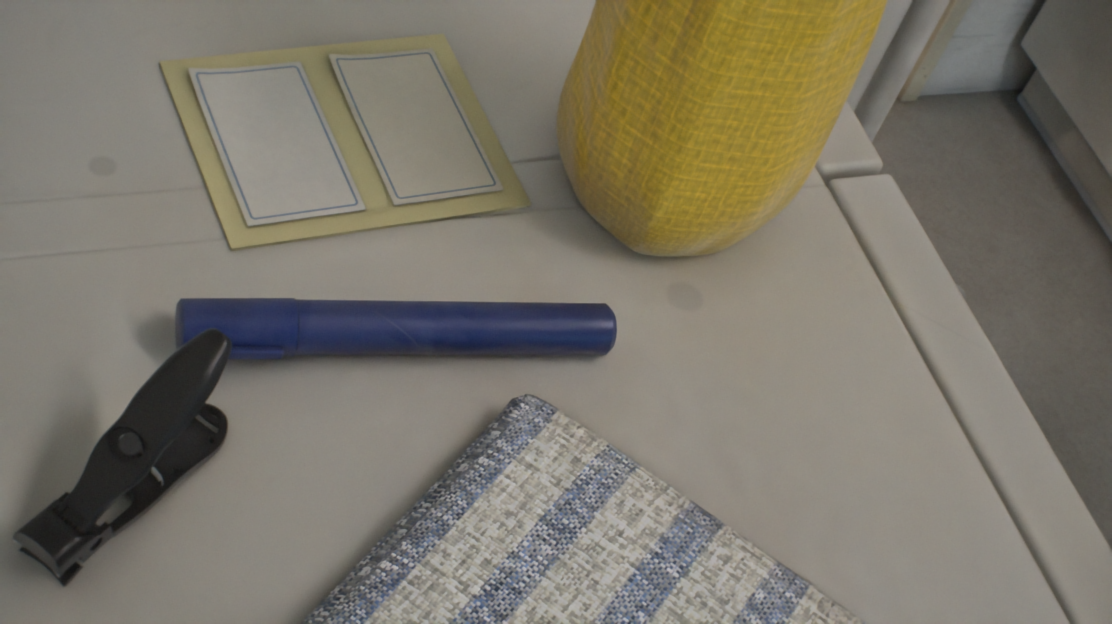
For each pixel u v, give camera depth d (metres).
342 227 0.546
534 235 0.567
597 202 0.562
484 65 0.614
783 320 0.572
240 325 0.492
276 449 0.488
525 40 0.628
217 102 0.565
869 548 0.521
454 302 0.520
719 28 0.489
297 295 0.526
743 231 0.561
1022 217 2.468
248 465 0.483
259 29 0.596
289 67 0.585
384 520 0.483
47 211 0.521
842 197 0.622
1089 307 2.383
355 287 0.534
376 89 0.589
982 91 2.633
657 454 0.523
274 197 0.546
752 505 0.520
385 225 0.551
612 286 0.562
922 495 0.539
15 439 0.469
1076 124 2.434
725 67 0.498
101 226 0.523
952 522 0.535
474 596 0.449
